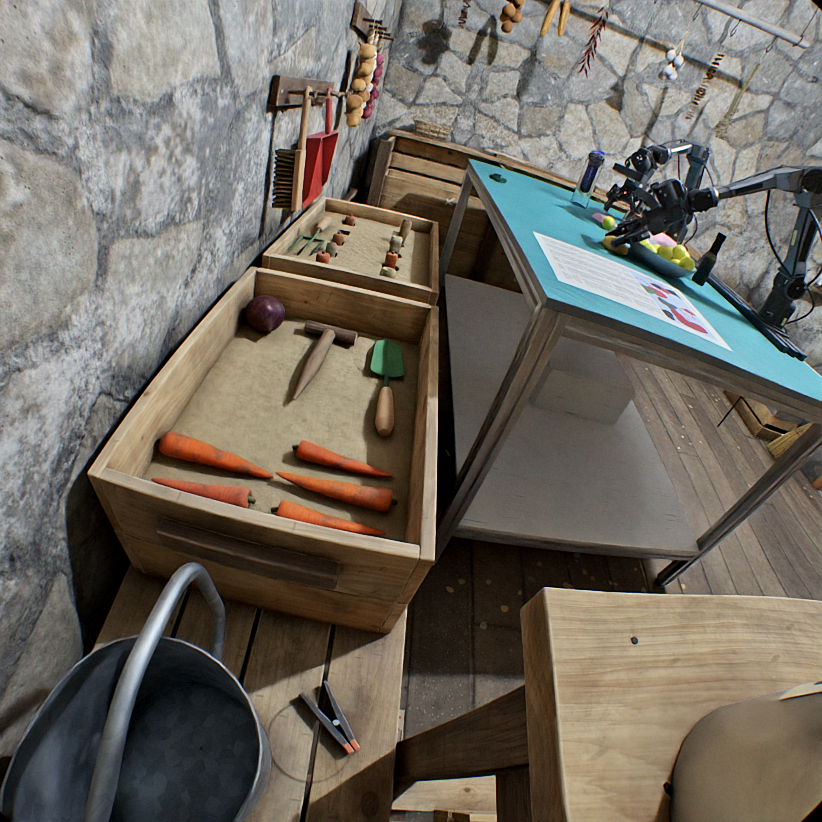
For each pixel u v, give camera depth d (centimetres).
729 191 81.9
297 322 92.0
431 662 95.2
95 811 18.8
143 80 36.1
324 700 51.3
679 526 116.0
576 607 22.1
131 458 49.8
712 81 190.1
